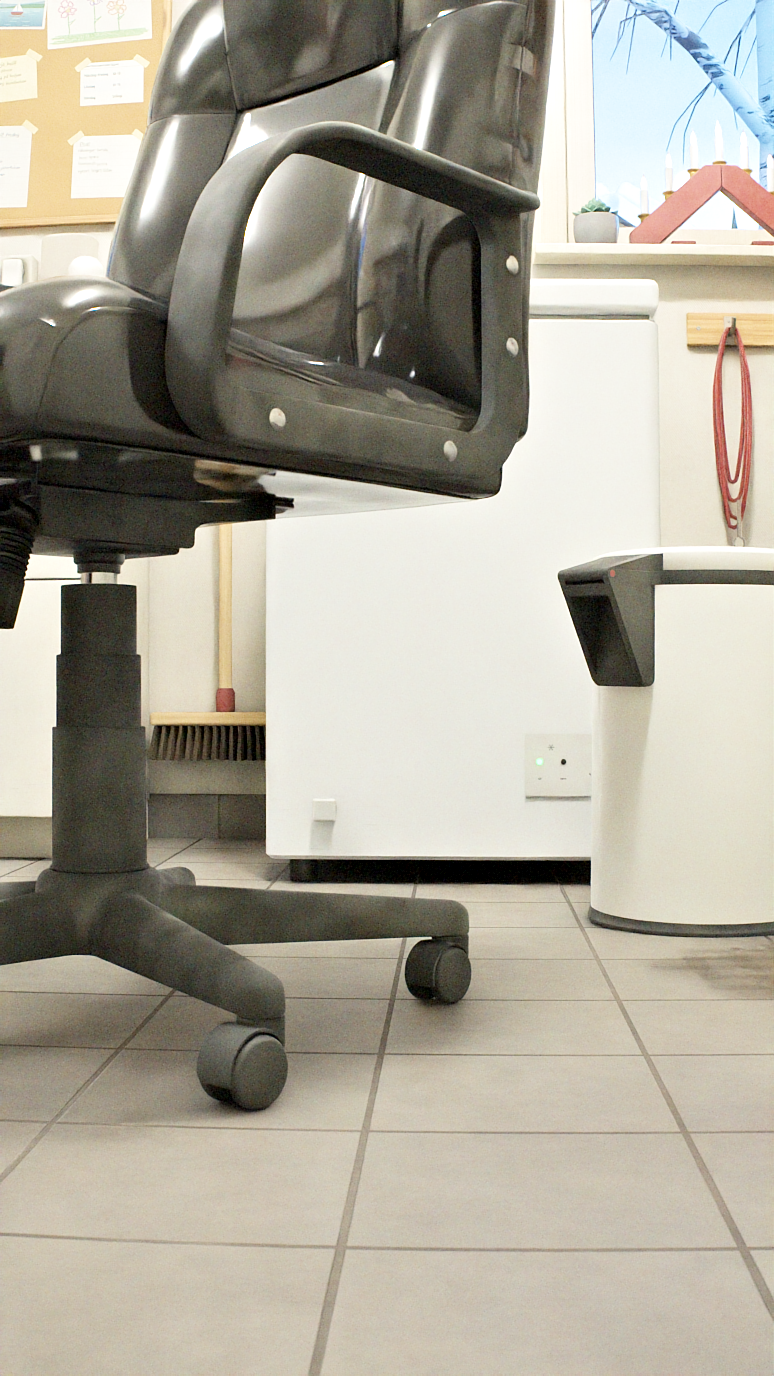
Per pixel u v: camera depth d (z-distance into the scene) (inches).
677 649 64.98
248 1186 32.57
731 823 64.78
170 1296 26.39
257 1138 36.14
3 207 106.65
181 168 59.60
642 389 81.10
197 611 106.91
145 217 59.47
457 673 81.88
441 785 82.03
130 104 106.04
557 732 81.66
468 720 81.90
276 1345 24.38
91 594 48.47
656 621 65.41
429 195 46.40
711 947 62.42
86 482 44.90
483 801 81.93
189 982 41.67
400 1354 24.06
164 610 107.03
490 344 48.63
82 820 48.32
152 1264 27.92
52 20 106.21
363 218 51.67
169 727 105.67
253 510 50.37
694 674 64.76
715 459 104.87
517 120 49.98
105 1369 23.31
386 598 82.00
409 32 53.02
